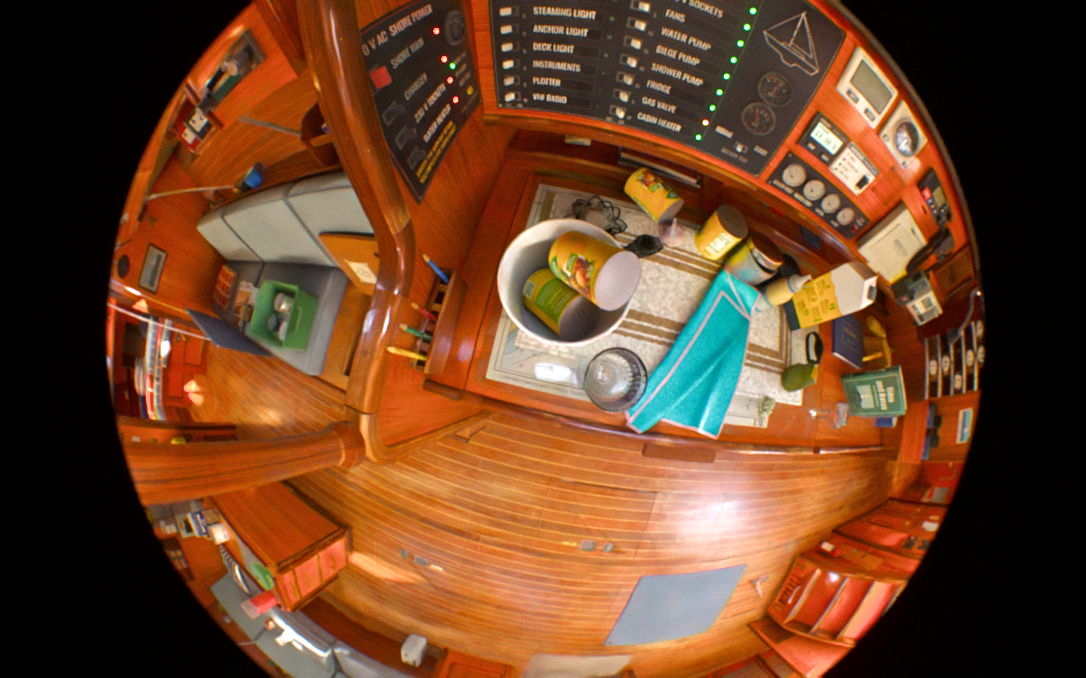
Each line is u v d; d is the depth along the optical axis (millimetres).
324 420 1247
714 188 506
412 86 194
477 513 1173
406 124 219
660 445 435
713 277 509
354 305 1046
